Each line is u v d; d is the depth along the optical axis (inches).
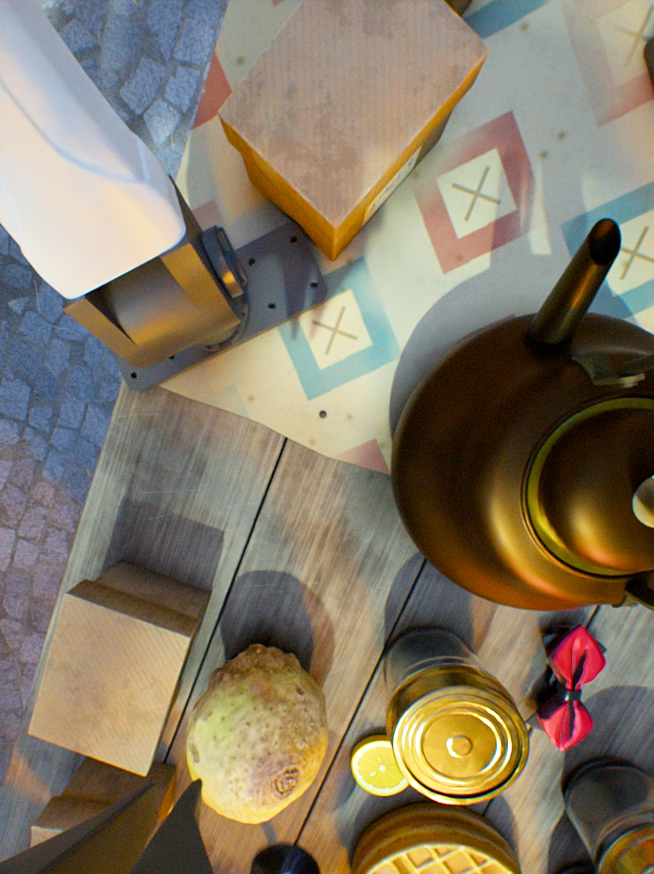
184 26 38.33
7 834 15.48
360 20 8.26
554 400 7.24
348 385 12.05
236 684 10.77
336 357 11.95
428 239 11.30
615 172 10.74
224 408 12.41
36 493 46.46
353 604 13.11
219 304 6.88
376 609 13.08
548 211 10.99
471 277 11.37
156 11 38.32
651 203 10.79
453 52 8.23
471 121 10.80
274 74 8.52
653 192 10.75
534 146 10.78
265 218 11.52
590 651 11.93
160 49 38.79
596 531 6.72
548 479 7.13
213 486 12.86
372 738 13.57
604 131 10.62
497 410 7.75
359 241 11.43
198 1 37.94
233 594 13.35
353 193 8.75
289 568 13.08
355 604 13.10
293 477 12.62
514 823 13.89
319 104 8.54
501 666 13.08
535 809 13.75
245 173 11.38
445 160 10.98
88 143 4.45
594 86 10.49
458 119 10.81
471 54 8.21
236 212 11.55
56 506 46.57
